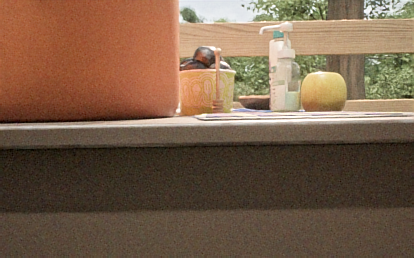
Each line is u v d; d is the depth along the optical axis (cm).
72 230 33.1
